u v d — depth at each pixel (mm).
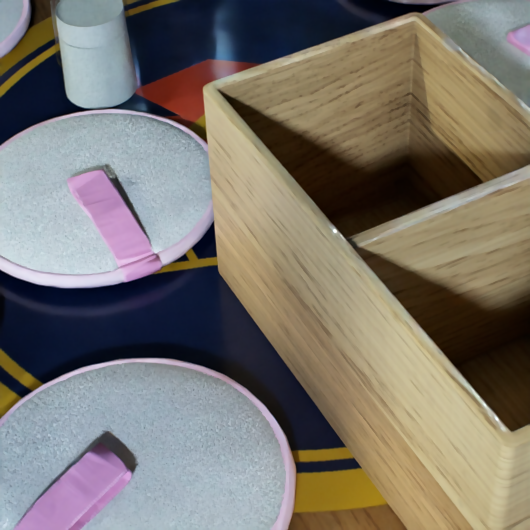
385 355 418
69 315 543
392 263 445
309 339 480
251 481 463
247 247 507
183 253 558
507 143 486
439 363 385
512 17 662
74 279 542
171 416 482
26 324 540
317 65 505
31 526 446
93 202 561
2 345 532
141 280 556
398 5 700
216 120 486
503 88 480
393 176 570
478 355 509
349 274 421
